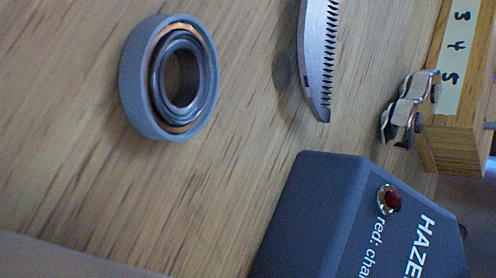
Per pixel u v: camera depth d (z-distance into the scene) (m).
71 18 0.128
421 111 0.282
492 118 0.353
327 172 0.209
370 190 0.204
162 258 0.160
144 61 0.138
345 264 0.192
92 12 0.132
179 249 0.166
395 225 0.204
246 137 0.190
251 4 0.186
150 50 0.140
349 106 0.256
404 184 0.212
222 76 0.177
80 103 0.132
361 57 0.263
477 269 0.367
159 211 0.158
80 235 0.135
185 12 0.160
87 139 0.135
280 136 0.208
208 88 0.159
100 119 0.138
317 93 0.210
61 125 0.128
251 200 0.196
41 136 0.124
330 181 0.207
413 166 0.340
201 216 0.173
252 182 0.195
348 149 0.258
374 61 0.276
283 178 0.212
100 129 0.138
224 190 0.182
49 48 0.123
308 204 0.205
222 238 0.183
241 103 0.186
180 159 0.163
